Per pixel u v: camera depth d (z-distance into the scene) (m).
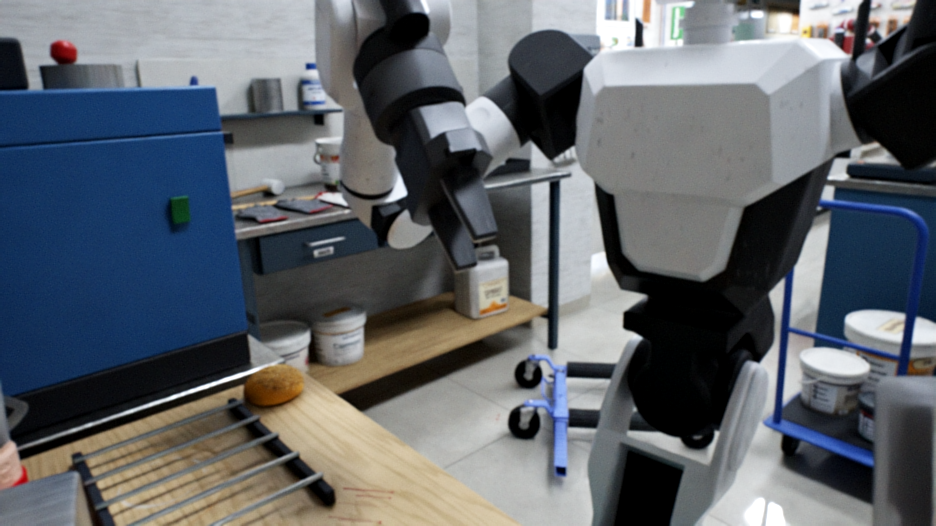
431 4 0.580
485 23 3.114
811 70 0.586
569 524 1.841
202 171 0.809
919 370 2.101
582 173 3.338
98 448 0.696
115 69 0.797
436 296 3.246
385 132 0.554
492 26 3.082
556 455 2.031
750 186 0.617
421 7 0.521
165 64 2.211
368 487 0.615
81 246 0.733
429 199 0.527
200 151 0.803
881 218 2.455
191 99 0.784
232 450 0.648
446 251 0.535
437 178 0.497
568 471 2.089
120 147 0.741
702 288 0.695
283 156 2.569
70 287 0.733
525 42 0.825
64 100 0.695
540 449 2.218
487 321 2.888
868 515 1.844
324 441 0.697
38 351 0.724
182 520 0.576
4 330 0.698
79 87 0.766
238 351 0.889
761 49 0.609
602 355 2.954
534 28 2.901
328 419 0.742
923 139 0.570
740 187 0.623
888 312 2.318
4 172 0.672
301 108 2.583
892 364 2.115
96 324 0.759
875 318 2.269
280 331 2.327
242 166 2.463
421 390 2.668
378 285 3.047
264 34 2.452
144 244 0.779
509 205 3.238
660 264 0.709
